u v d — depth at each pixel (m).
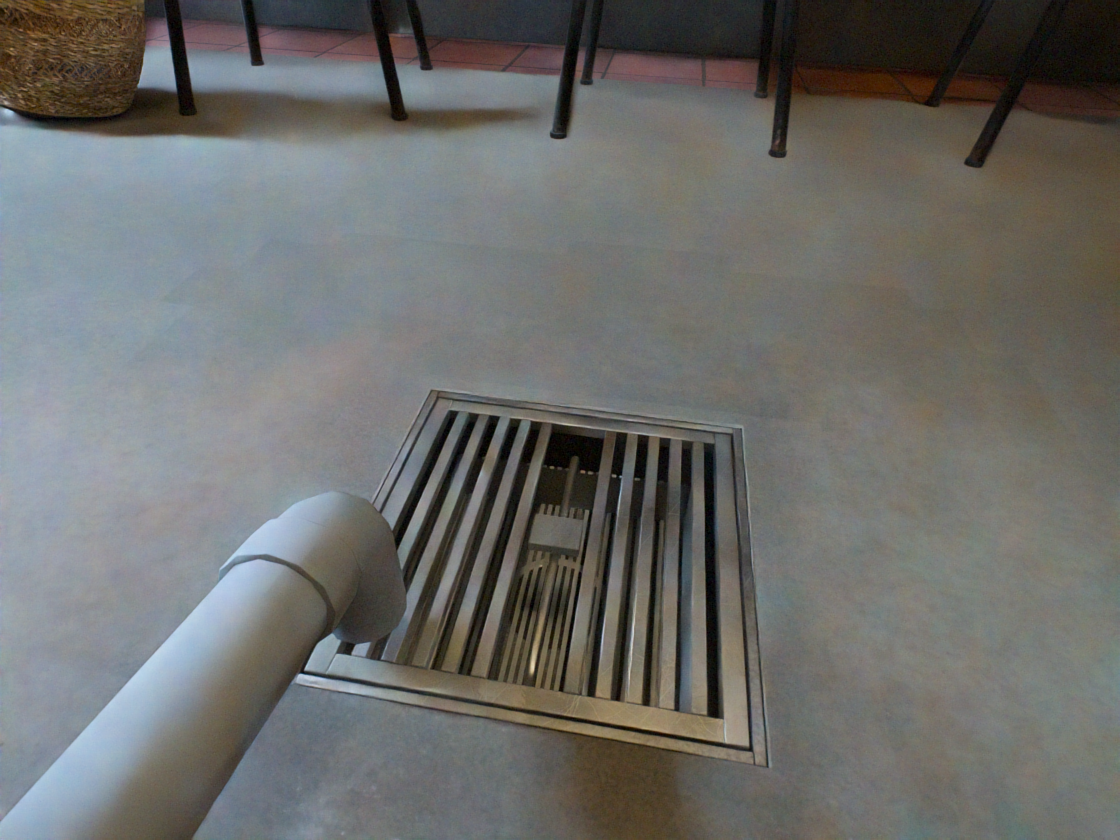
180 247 0.665
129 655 0.326
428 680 0.322
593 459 0.511
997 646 0.345
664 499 0.493
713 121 1.064
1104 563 0.390
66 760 0.161
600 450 0.503
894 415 0.492
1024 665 0.337
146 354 0.521
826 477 0.439
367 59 1.318
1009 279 0.669
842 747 0.303
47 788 0.154
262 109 1.036
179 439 0.447
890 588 0.372
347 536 0.252
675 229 0.737
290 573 0.224
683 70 1.333
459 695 0.316
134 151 0.873
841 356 0.551
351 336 0.550
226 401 0.480
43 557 0.369
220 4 1.538
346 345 0.540
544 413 0.482
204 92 1.099
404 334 0.555
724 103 1.150
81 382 0.491
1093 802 0.288
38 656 0.324
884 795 0.287
